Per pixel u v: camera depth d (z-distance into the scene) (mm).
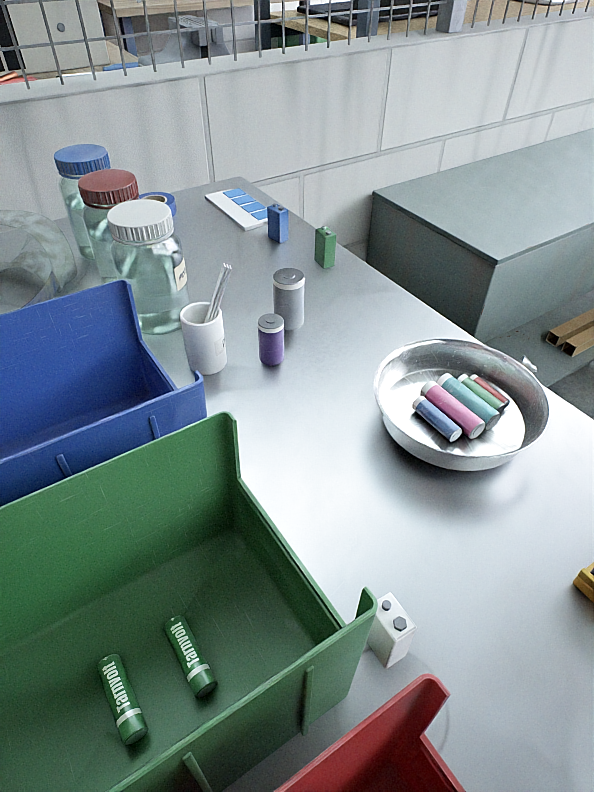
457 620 356
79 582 338
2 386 424
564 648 344
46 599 330
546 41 1222
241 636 344
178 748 196
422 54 1057
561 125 1437
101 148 637
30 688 321
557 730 310
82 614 353
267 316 524
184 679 325
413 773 273
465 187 1183
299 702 258
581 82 1377
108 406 493
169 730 305
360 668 334
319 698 279
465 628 353
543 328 1739
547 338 1685
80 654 335
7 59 1174
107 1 2227
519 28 1155
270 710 236
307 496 428
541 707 319
